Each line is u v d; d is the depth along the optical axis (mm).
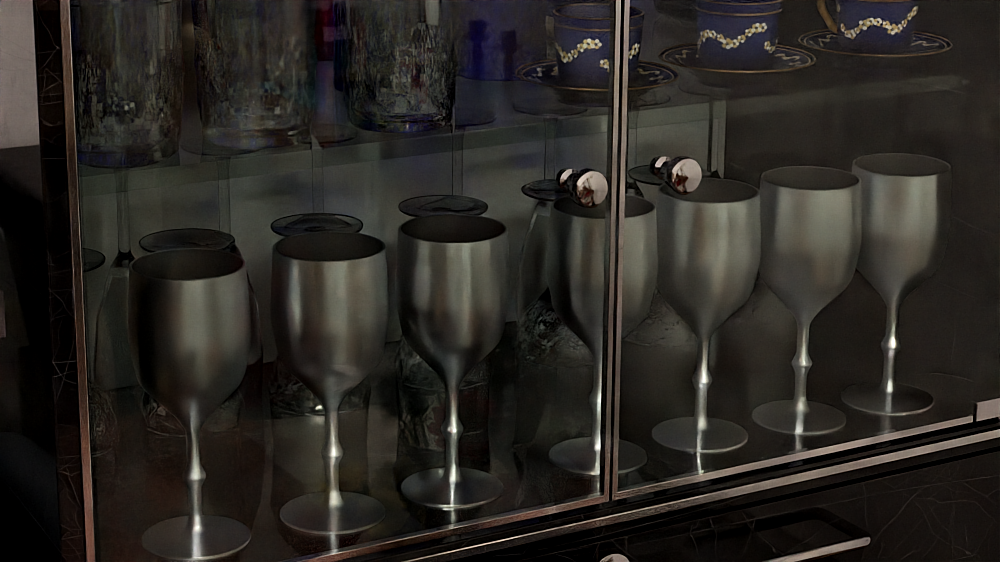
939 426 1650
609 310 1471
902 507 1648
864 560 1642
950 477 1665
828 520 1614
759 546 1587
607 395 1488
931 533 1670
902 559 1662
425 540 1444
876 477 1630
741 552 1580
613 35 1419
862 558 1641
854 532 1606
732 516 1567
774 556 1596
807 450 1591
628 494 1518
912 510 1654
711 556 1566
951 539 1683
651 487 1527
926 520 1664
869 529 1637
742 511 1570
